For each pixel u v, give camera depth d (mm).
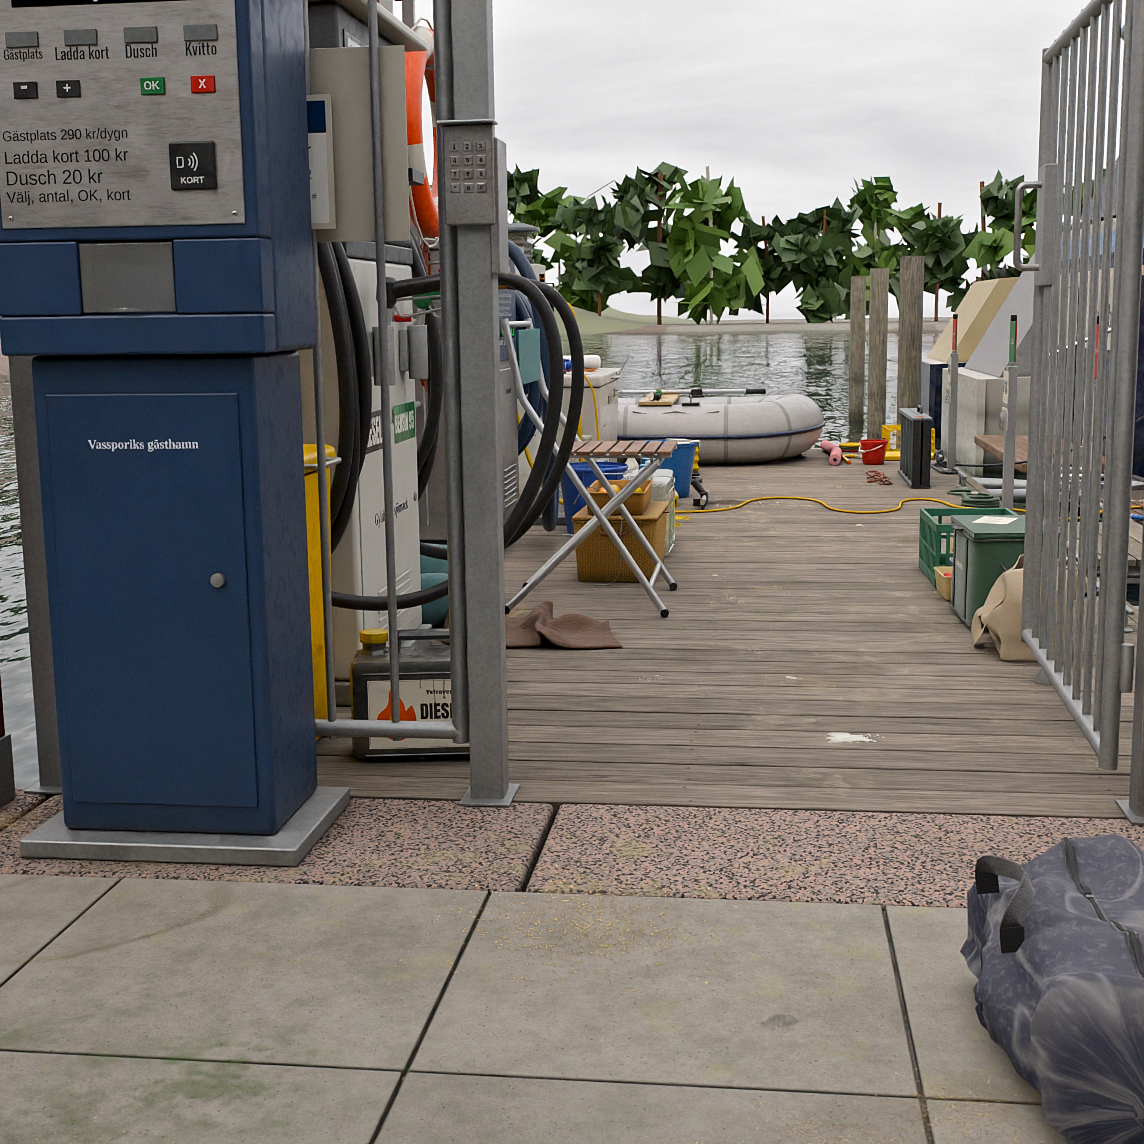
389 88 2546
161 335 2280
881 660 3724
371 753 2919
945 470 8059
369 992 1933
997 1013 1588
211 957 2045
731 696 3394
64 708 2434
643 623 4209
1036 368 3467
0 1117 1641
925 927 2114
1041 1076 1480
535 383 5767
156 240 2285
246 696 2386
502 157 2526
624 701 3363
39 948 2086
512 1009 1881
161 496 2349
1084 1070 1456
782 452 8476
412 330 3680
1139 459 8568
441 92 2505
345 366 3106
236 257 2245
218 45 2194
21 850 2430
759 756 2935
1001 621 3692
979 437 10372
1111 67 2618
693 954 2035
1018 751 2944
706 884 2280
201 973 1996
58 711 2437
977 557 4014
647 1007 1881
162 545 2362
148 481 2348
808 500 6894
